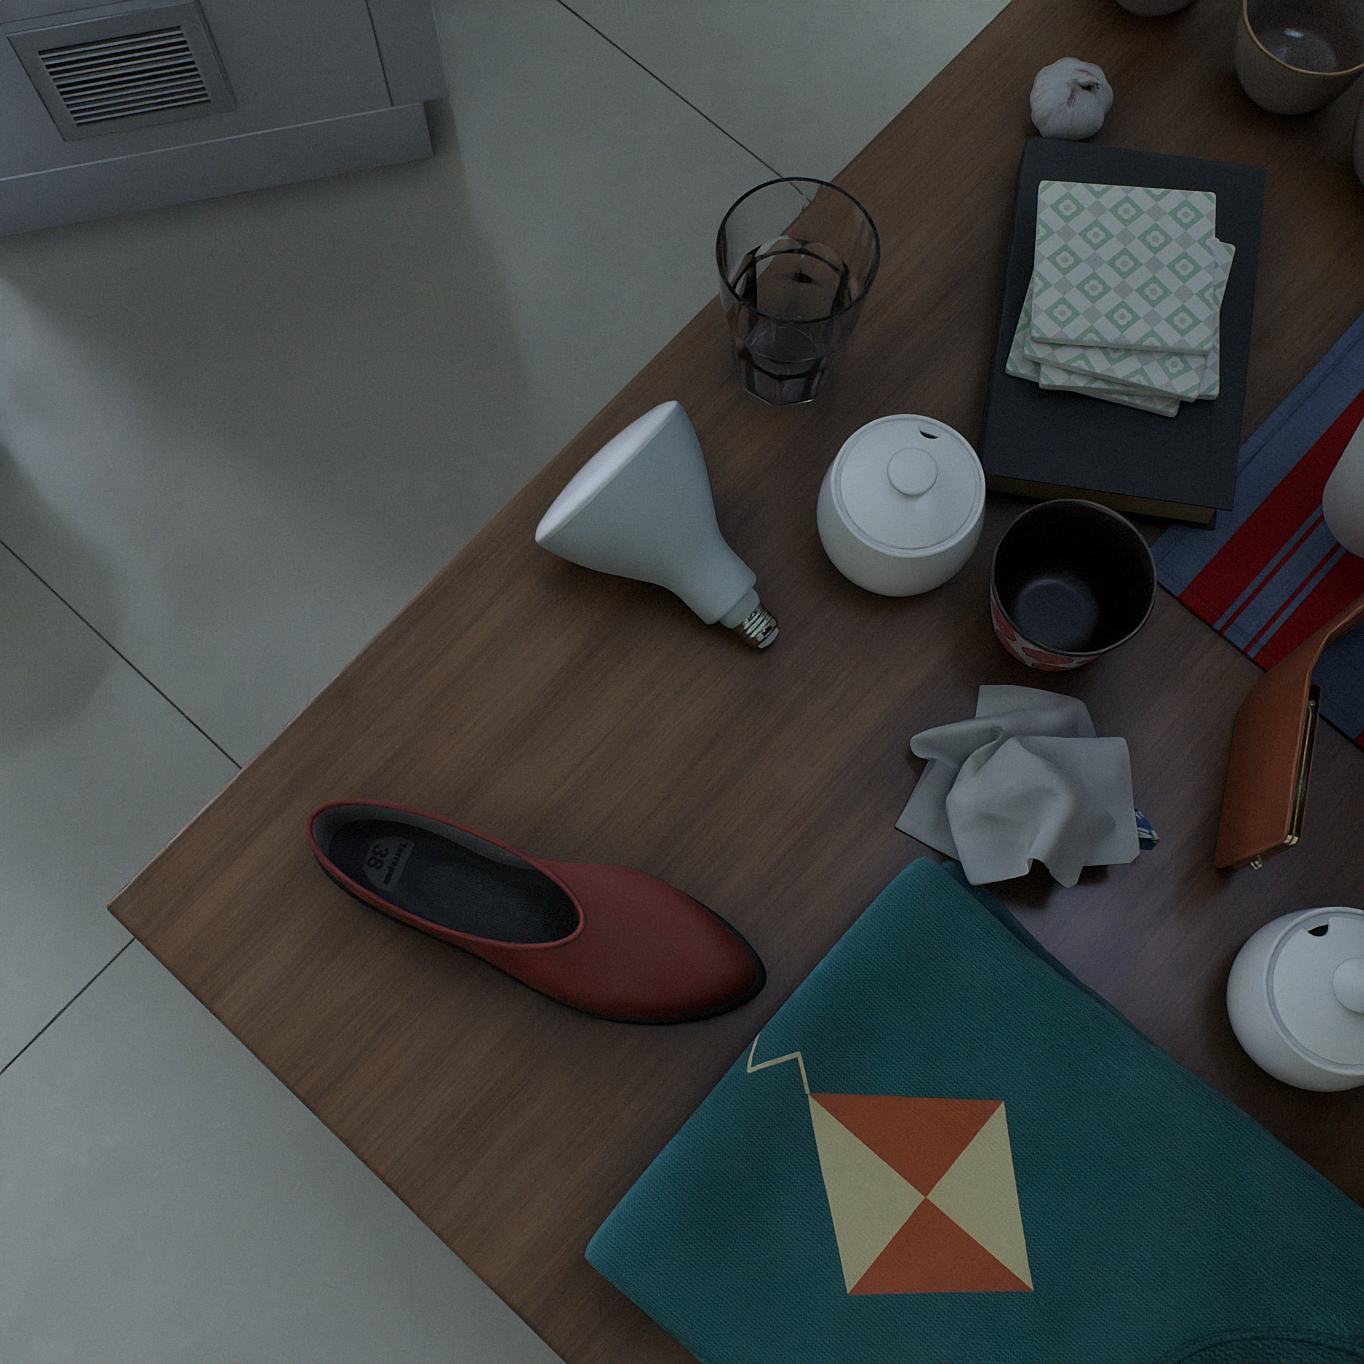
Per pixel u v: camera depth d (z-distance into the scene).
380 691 1.075
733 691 1.074
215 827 1.053
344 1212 1.715
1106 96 1.149
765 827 1.051
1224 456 1.070
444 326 1.971
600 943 0.979
